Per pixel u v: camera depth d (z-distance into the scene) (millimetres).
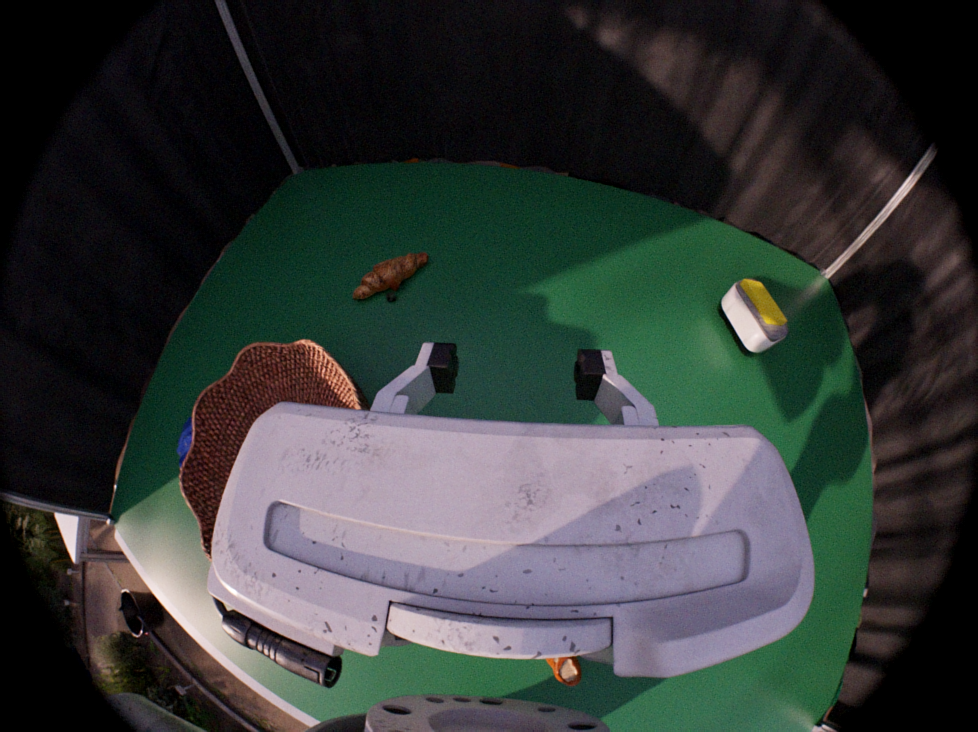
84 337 302
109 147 205
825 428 391
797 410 414
